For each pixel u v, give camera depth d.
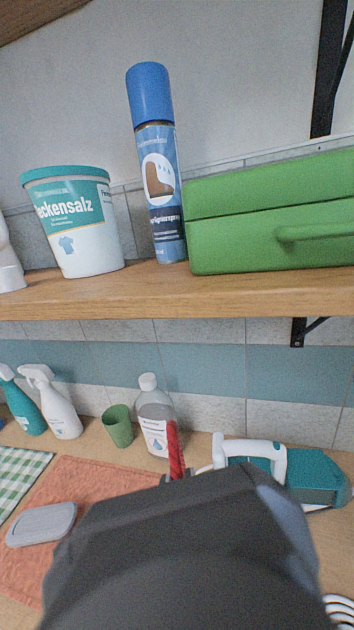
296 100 0.272
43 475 0.547
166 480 0.156
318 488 0.373
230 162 0.313
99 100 0.322
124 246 0.411
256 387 0.486
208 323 0.442
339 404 0.452
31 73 0.328
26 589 0.366
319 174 0.151
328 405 0.462
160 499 0.103
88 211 0.262
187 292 0.168
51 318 0.213
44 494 0.501
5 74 0.337
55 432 0.624
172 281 0.207
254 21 0.251
